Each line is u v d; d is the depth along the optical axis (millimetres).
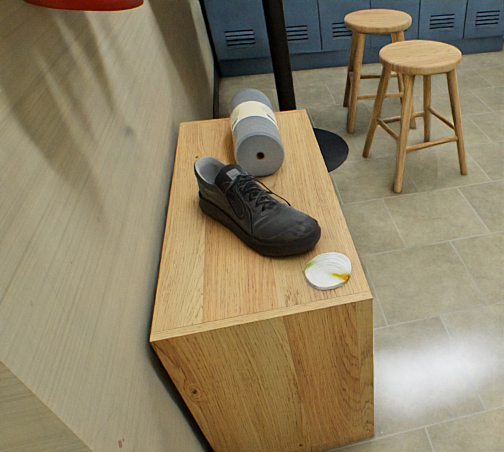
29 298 381
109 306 538
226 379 705
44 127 461
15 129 407
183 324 628
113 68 721
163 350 624
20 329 361
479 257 1419
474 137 2033
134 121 782
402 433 984
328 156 1884
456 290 1310
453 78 1553
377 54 2754
